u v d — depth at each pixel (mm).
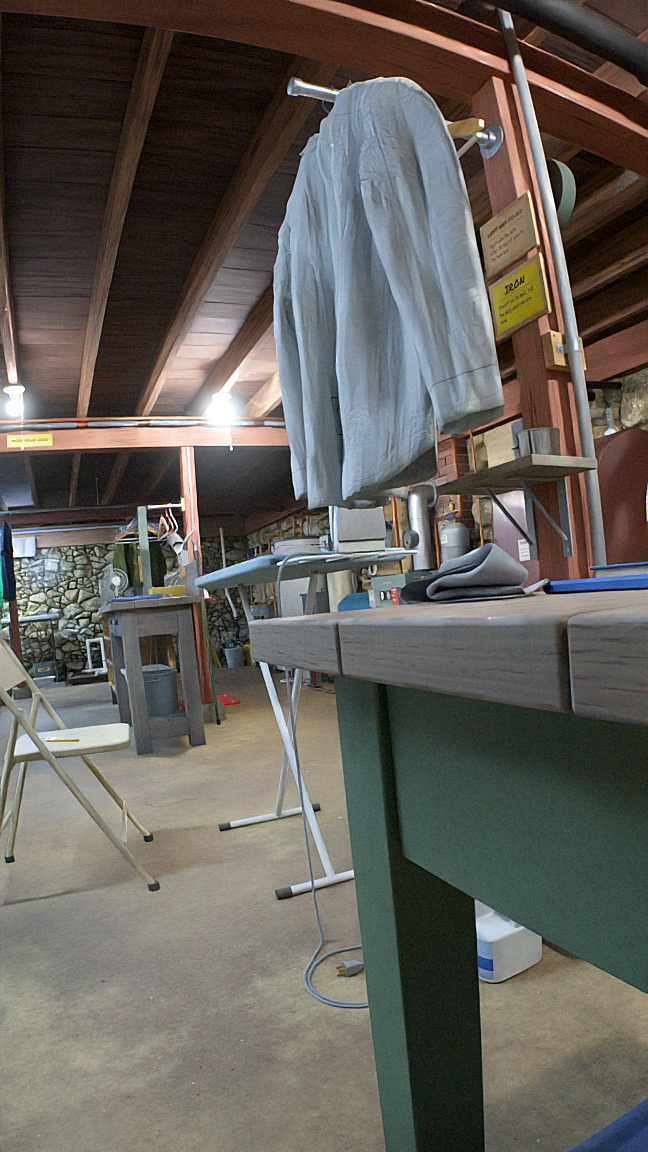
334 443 1082
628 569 435
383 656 245
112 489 6145
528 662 171
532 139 1148
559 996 1060
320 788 2603
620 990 1044
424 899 353
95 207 1950
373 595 4824
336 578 5832
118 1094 854
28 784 2895
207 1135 771
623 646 139
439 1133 359
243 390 4262
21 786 1906
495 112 1185
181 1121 799
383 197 825
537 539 1277
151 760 3308
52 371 3391
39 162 1636
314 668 311
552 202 1152
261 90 1507
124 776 2992
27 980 1189
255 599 9463
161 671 3894
